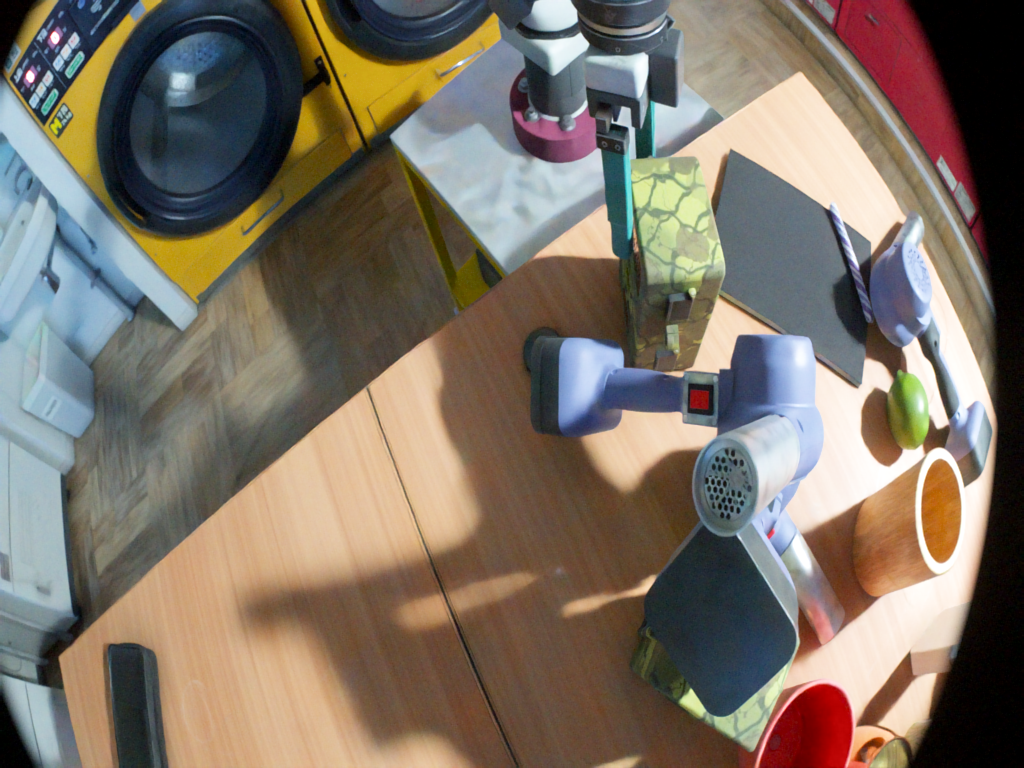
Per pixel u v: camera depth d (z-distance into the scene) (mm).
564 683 418
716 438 198
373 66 1484
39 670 1407
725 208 510
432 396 531
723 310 486
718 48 1581
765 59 1525
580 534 456
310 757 439
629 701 398
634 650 412
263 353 1587
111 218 1244
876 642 335
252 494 545
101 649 530
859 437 405
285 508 530
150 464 1581
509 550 467
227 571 523
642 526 445
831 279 453
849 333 431
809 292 457
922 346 362
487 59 884
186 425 1586
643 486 455
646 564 433
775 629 199
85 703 508
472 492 491
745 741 243
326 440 544
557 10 585
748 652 209
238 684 478
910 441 348
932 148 1069
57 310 1565
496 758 408
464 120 843
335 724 447
